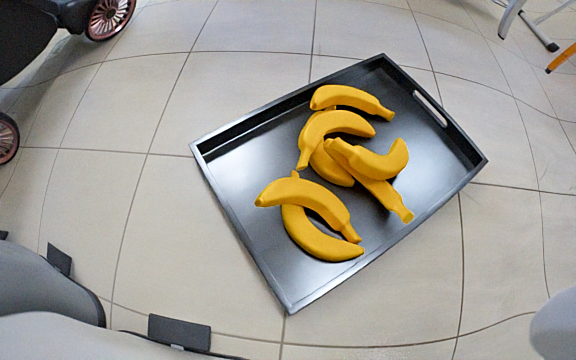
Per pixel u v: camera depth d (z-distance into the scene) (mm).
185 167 555
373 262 471
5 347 112
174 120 606
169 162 561
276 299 448
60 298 284
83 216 510
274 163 539
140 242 490
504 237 473
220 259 478
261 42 712
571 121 625
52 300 258
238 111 611
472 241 476
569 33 895
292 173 505
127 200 526
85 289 418
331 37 718
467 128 589
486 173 538
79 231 495
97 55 749
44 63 829
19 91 757
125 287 451
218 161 543
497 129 590
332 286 408
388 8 798
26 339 121
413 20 773
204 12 794
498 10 969
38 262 284
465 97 631
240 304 445
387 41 715
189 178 545
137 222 506
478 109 616
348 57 682
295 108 594
